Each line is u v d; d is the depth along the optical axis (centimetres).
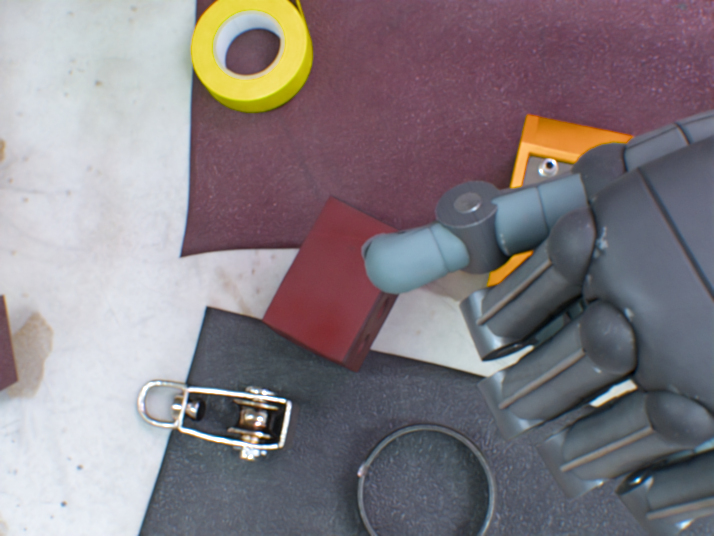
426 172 59.1
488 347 31.2
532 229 29.7
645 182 26.3
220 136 60.8
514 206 29.7
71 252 60.2
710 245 25.1
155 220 60.1
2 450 58.1
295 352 57.6
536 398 29.6
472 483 55.2
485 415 55.9
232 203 59.8
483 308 31.1
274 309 53.0
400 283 30.5
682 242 25.3
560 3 60.6
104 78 62.4
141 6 63.2
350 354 52.2
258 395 54.9
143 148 61.2
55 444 57.9
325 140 60.1
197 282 59.1
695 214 25.4
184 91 61.7
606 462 28.7
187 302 58.9
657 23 59.7
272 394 55.1
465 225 29.7
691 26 59.5
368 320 52.4
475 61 60.2
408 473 55.6
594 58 59.7
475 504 55.0
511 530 54.5
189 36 62.4
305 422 56.7
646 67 59.2
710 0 59.7
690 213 25.4
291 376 57.3
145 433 57.5
